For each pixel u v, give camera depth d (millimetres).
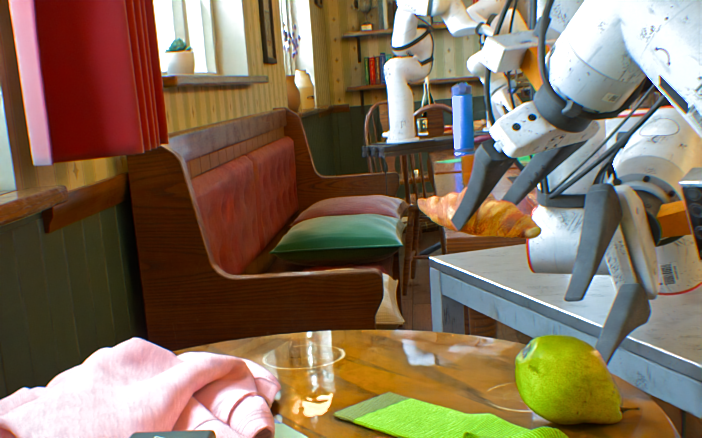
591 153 968
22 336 1388
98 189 1688
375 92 6505
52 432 676
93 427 677
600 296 1123
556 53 776
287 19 5487
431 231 6188
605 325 825
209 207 2197
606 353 792
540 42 787
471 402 804
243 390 777
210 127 2348
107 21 1262
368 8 6242
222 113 2897
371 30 6263
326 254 2873
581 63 753
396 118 3490
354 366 934
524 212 1843
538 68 822
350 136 6599
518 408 781
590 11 737
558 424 739
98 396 742
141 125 1367
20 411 728
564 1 950
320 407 824
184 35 2919
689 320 990
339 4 6396
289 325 1865
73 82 1270
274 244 3347
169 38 2854
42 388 826
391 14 6368
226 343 1061
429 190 6618
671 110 948
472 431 722
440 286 1433
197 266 1860
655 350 908
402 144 3442
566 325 1077
